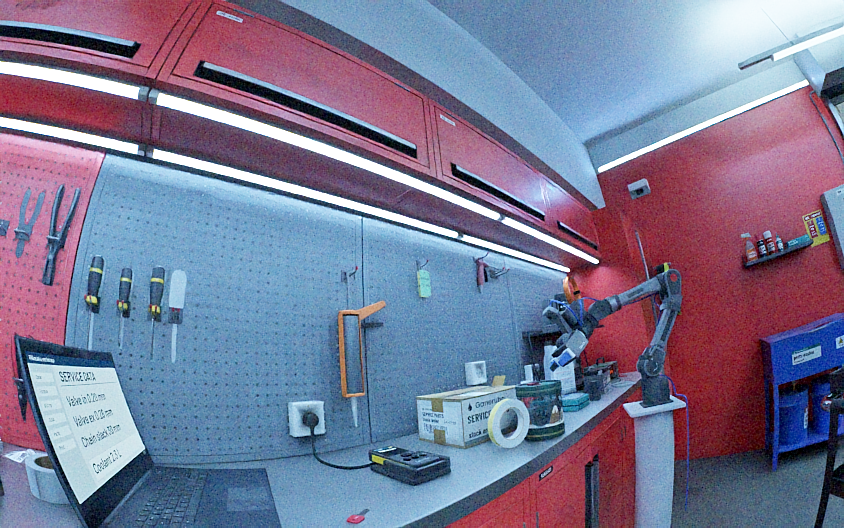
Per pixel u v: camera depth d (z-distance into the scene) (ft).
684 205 7.489
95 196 1.657
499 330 4.555
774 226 5.356
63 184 1.495
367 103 2.686
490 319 4.477
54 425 0.594
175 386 1.817
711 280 6.689
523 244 5.067
